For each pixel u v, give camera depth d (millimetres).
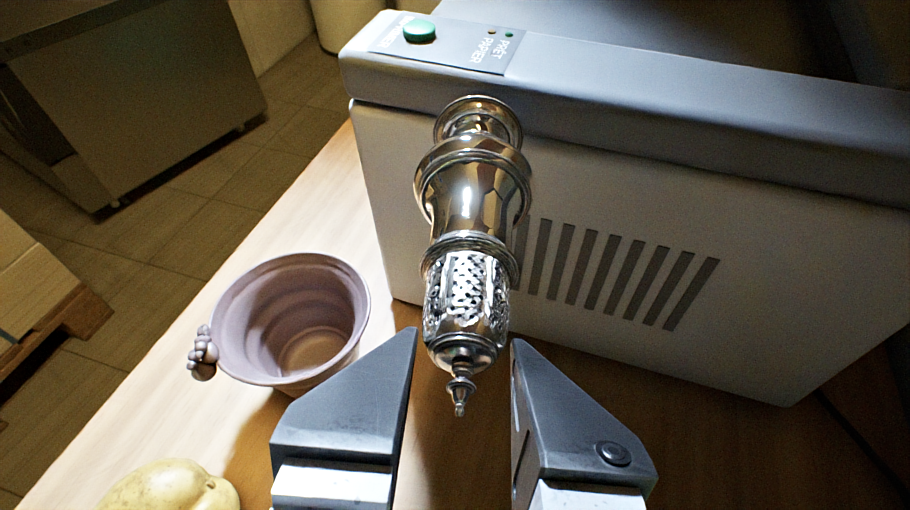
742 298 282
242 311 330
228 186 1631
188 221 1522
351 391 114
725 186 230
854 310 263
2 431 1081
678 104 214
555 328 370
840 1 313
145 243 1455
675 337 331
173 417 351
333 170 538
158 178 1651
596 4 369
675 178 235
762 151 210
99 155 1367
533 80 226
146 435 343
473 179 180
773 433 351
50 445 1062
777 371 324
